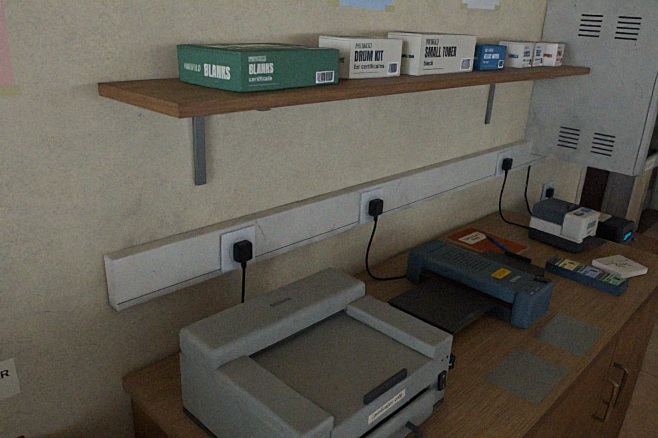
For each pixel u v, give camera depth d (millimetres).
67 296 914
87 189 886
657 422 2108
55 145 829
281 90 847
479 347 1170
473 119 1726
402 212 1583
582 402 1253
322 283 1036
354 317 1013
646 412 2163
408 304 1247
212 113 736
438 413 968
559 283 1475
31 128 797
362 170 1393
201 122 993
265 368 864
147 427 1016
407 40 1144
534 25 1846
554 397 1022
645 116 1732
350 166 1354
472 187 1852
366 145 1375
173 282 1022
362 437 858
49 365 925
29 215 831
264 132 1124
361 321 1003
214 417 853
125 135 907
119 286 940
